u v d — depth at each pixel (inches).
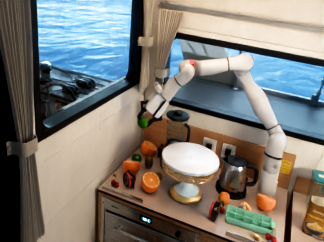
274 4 65.16
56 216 56.77
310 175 72.46
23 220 45.89
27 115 43.02
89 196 66.54
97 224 72.85
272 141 66.48
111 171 73.85
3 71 39.22
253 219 62.34
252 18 67.51
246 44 69.49
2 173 44.95
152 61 79.10
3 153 43.63
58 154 53.47
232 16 68.91
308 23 63.83
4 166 44.34
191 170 61.31
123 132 75.47
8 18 36.43
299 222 64.83
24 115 42.27
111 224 69.37
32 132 43.92
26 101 42.34
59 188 55.81
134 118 79.76
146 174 67.84
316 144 70.00
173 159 64.15
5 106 40.84
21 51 39.39
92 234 71.55
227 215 63.87
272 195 70.74
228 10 68.87
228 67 65.75
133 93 76.10
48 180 52.41
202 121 78.67
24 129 43.10
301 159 72.18
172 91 65.87
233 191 68.86
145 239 66.89
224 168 69.38
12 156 43.56
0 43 36.45
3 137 42.69
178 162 63.35
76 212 62.97
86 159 62.27
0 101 40.92
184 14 72.72
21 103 41.42
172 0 72.83
